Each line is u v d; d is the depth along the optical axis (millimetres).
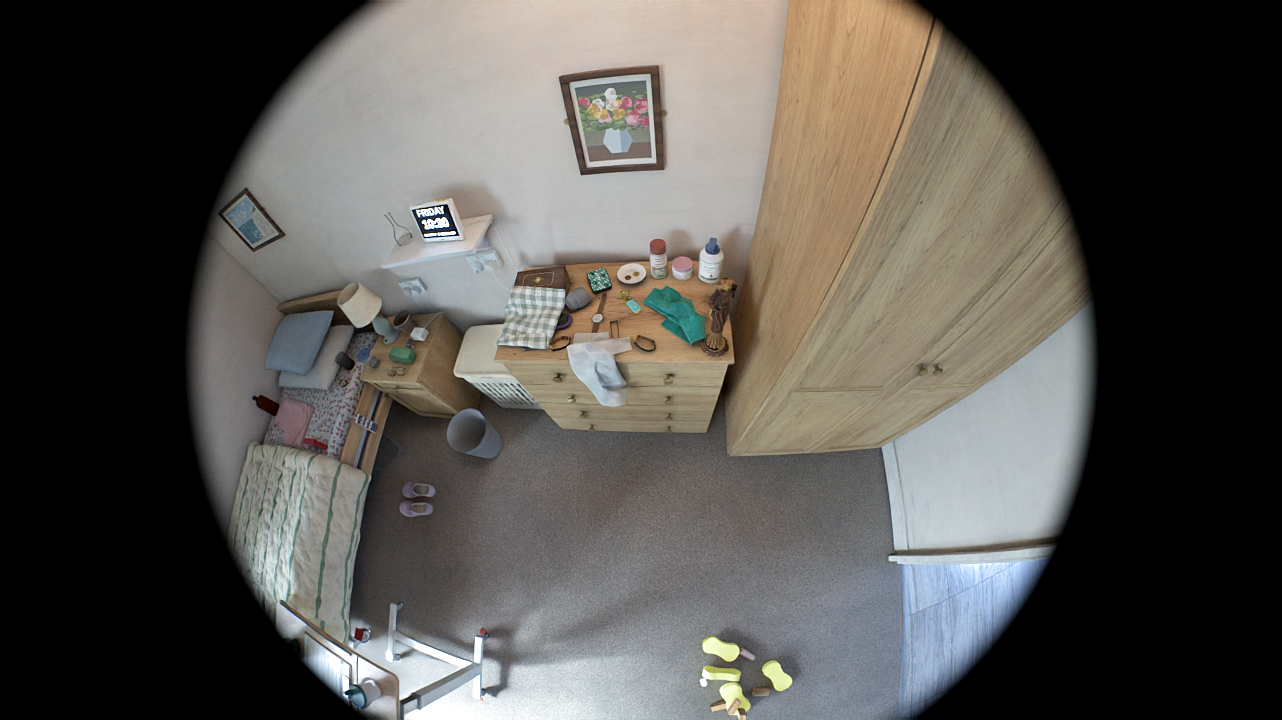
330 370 1382
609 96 716
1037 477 572
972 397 943
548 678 1143
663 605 1331
